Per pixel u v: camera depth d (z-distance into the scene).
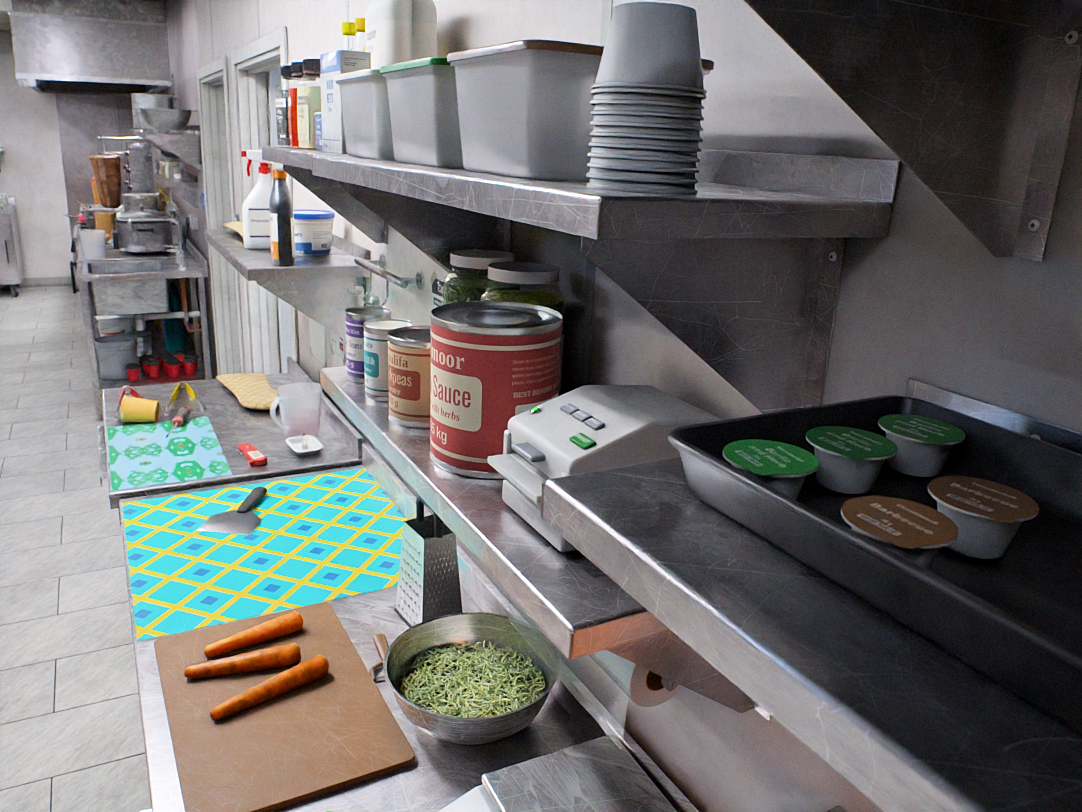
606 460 0.757
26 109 8.285
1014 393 0.616
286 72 1.688
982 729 0.316
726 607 0.396
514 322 0.937
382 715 1.199
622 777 1.011
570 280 1.187
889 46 0.483
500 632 1.313
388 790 1.074
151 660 1.309
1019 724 0.320
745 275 0.724
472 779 1.102
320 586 1.555
